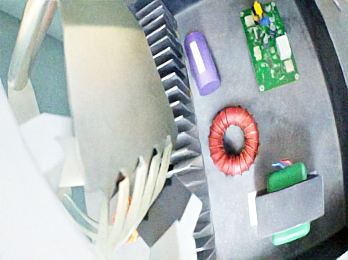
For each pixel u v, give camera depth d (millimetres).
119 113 61
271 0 237
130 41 71
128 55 68
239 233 236
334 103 175
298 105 214
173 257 56
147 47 79
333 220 171
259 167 233
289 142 217
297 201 154
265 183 227
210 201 259
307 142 204
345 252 110
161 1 267
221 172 256
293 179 166
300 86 213
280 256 204
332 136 185
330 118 188
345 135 153
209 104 273
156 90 78
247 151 224
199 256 227
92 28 56
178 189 72
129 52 69
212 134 247
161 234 67
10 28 268
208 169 265
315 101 201
